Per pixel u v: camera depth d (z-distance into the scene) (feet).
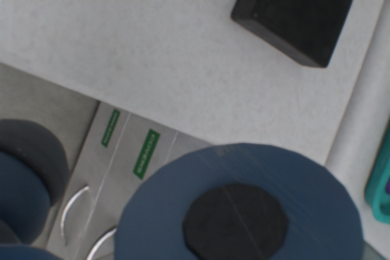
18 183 0.245
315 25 0.835
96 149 2.974
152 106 0.792
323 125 1.033
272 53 0.906
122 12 0.724
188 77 0.817
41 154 0.268
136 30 0.744
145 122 2.406
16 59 0.654
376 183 1.144
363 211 1.205
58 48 0.683
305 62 0.894
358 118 1.118
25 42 0.654
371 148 1.157
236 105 0.887
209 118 0.861
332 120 1.047
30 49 0.661
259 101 0.916
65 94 3.535
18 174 0.249
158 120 0.812
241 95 0.888
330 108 1.034
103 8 0.706
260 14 0.762
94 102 3.678
